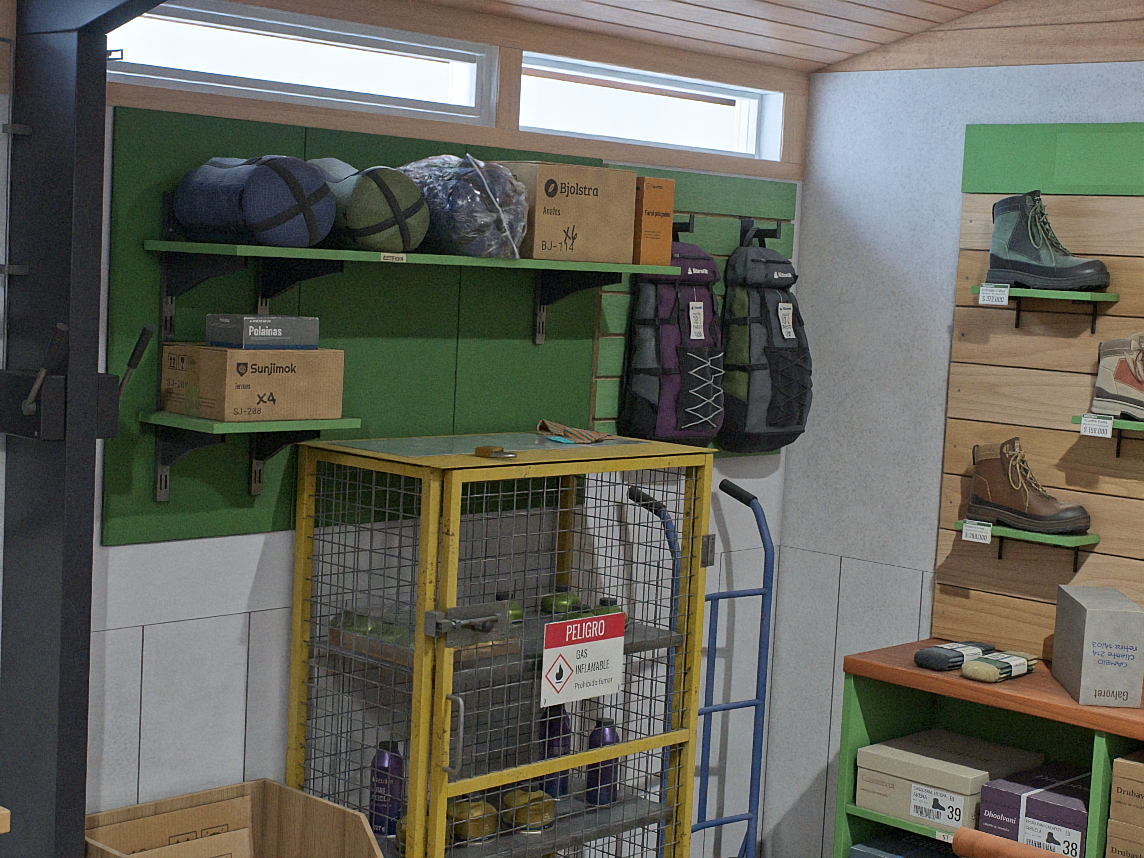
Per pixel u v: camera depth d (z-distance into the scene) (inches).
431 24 154.90
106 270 134.99
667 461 155.35
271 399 134.77
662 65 176.24
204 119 139.38
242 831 146.43
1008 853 99.87
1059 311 173.47
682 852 162.08
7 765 131.57
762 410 181.75
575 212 153.50
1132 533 169.11
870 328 188.87
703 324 175.35
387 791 149.94
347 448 145.68
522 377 166.53
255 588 147.66
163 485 139.37
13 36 127.74
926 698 182.77
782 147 190.90
